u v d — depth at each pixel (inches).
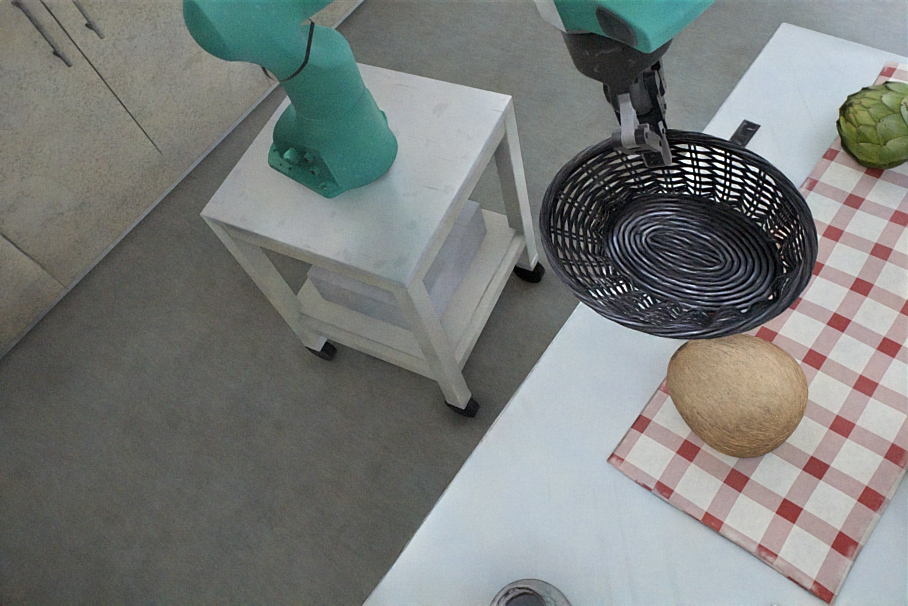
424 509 58.01
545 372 30.84
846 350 28.82
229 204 47.84
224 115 82.42
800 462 27.05
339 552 57.56
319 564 57.38
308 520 59.33
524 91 78.64
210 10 34.27
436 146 47.01
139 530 61.63
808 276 20.22
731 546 26.16
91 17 62.99
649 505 27.38
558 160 73.07
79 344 72.71
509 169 52.64
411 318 46.50
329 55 39.38
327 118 42.10
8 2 57.31
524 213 57.54
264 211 46.97
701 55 76.50
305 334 61.30
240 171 49.17
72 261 75.30
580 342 31.23
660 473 27.74
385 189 46.00
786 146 34.27
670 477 27.60
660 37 17.11
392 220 44.65
